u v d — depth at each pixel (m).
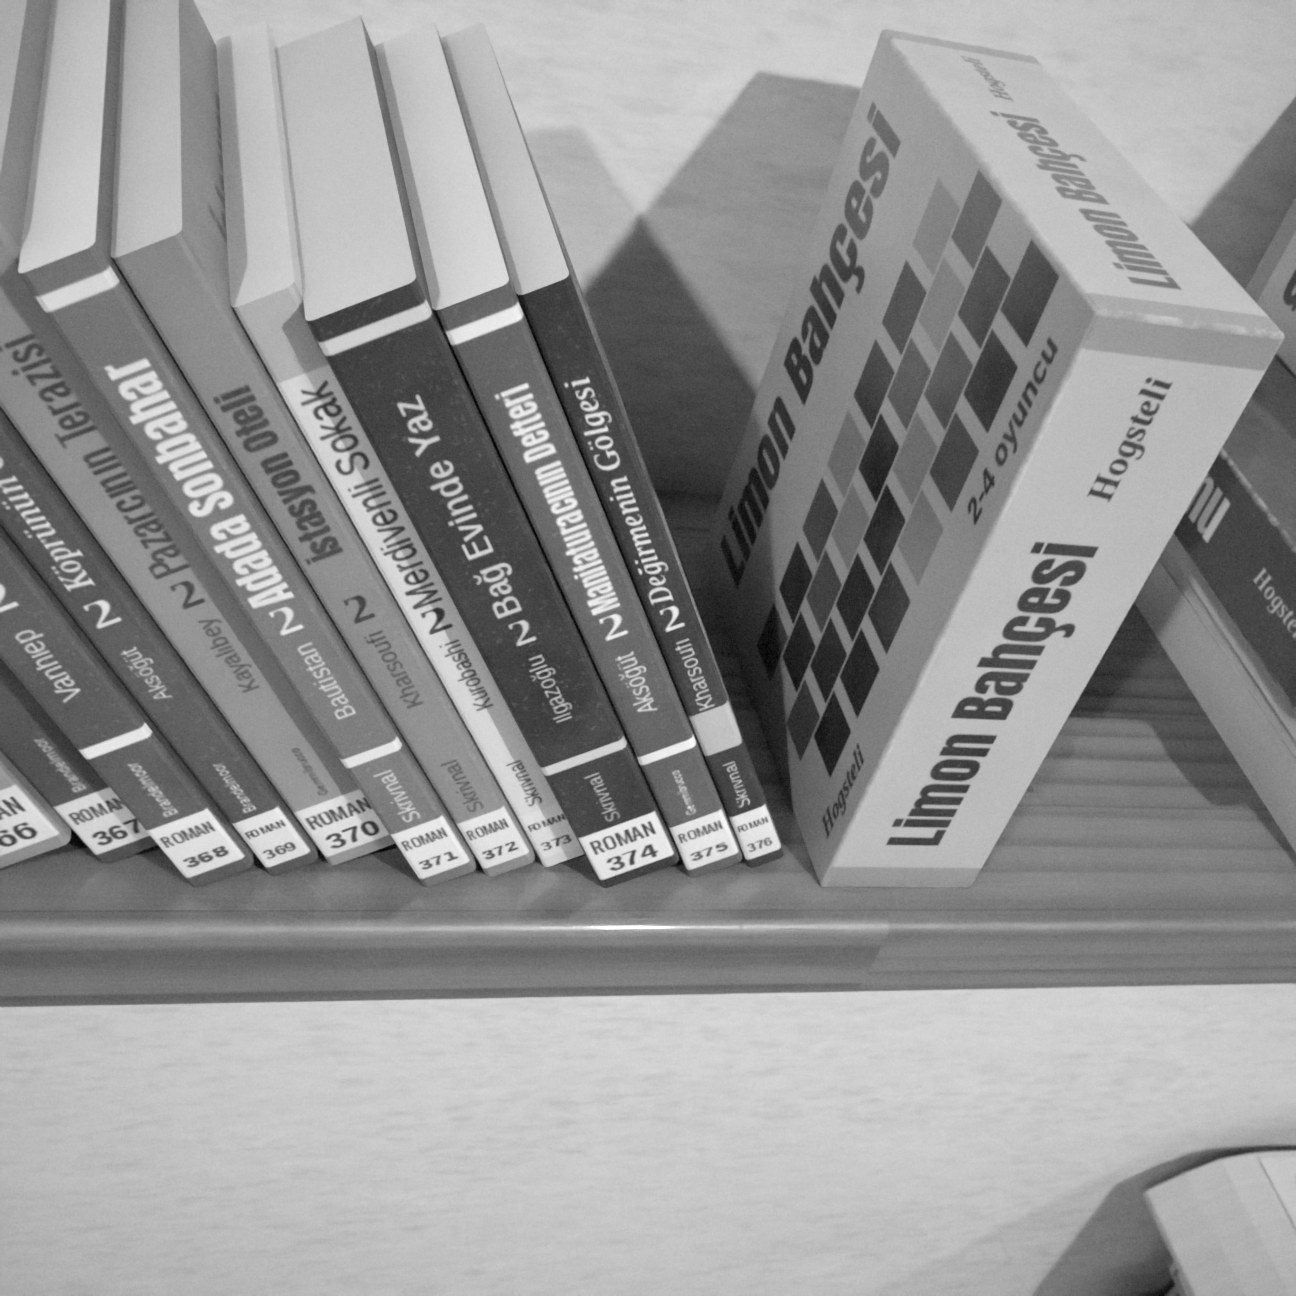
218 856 0.431
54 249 0.313
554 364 0.357
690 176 0.550
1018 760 0.472
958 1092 1.012
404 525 0.379
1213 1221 1.077
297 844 0.440
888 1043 0.956
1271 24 0.555
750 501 0.562
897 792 0.471
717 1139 0.992
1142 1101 1.069
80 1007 0.785
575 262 0.564
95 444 0.348
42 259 0.311
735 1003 0.895
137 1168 0.888
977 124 0.438
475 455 0.360
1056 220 0.401
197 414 0.339
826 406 0.505
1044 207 0.406
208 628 0.388
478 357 0.347
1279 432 0.538
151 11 0.396
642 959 0.476
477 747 0.436
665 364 0.600
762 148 0.549
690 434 0.624
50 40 0.386
